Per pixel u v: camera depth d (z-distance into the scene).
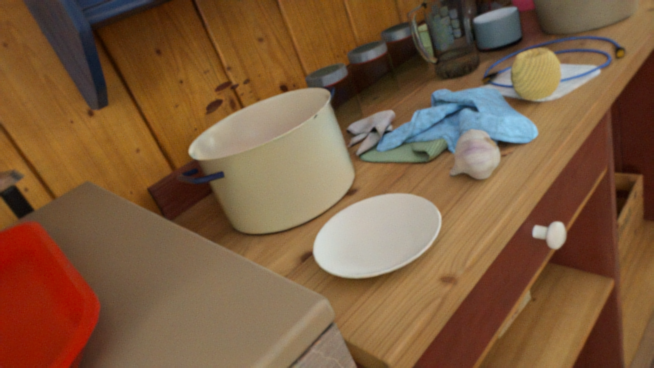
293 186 0.556
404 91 0.915
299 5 0.899
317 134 0.559
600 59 0.709
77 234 0.413
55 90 0.634
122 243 0.357
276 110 0.719
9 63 0.594
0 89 0.591
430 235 0.438
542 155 0.528
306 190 0.564
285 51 0.892
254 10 0.833
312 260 0.508
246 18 0.823
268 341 0.200
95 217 0.438
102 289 0.300
